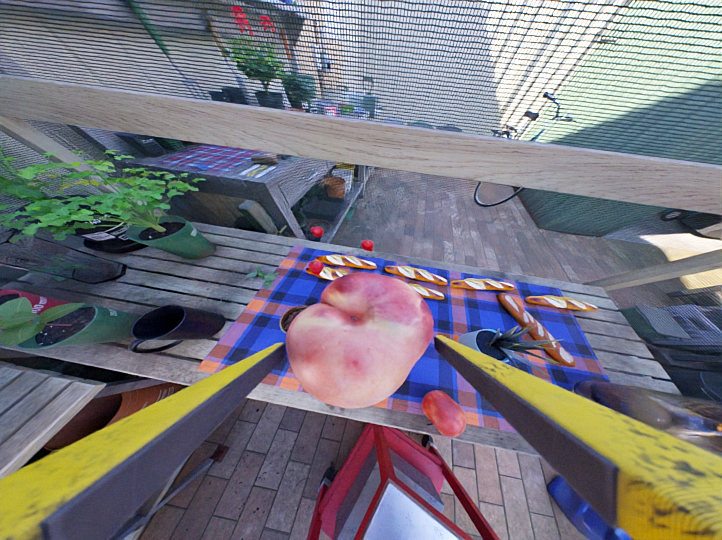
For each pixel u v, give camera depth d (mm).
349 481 554
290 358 70
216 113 275
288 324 348
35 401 268
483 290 463
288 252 502
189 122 295
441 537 312
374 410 290
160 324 299
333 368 57
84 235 396
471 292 456
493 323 404
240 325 361
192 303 385
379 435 522
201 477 665
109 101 286
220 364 315
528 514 664
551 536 636
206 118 284
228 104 263
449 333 382
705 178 244
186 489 645
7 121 352
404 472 520
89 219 231
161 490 473
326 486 617
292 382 305
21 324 230
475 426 286
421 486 502
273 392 296
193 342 336
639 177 257
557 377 341
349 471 568
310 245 527
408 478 506
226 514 617
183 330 279
